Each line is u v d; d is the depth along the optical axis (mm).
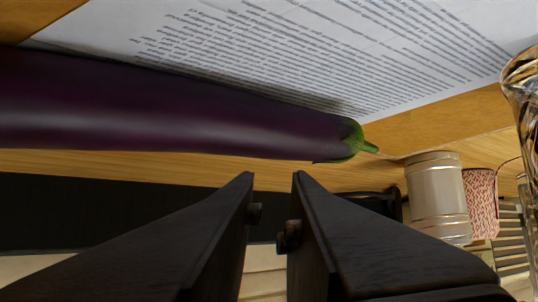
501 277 663
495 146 445
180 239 70
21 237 296
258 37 192
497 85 289
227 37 188
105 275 57
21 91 153
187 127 193
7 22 159
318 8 179
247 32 187
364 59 226
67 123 164
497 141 428
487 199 518
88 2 155
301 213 94
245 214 101
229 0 165
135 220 358
